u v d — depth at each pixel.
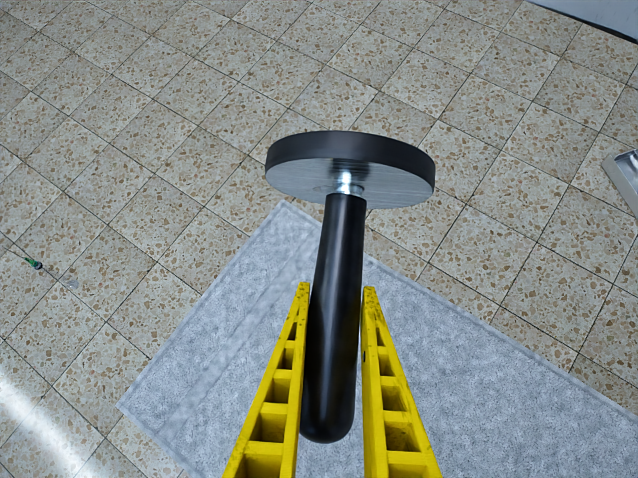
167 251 0.612
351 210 0.171
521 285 0.551
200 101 0.706
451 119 0.651
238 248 0.604
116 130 0.700
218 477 0.497
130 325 0.577
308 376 0.160
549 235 0.572
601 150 0.611
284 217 0.611
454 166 0.622
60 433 0.534
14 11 0.832
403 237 0.589
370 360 0.141
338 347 0.160
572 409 0.490
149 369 0.549
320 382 0.158
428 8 0.737
